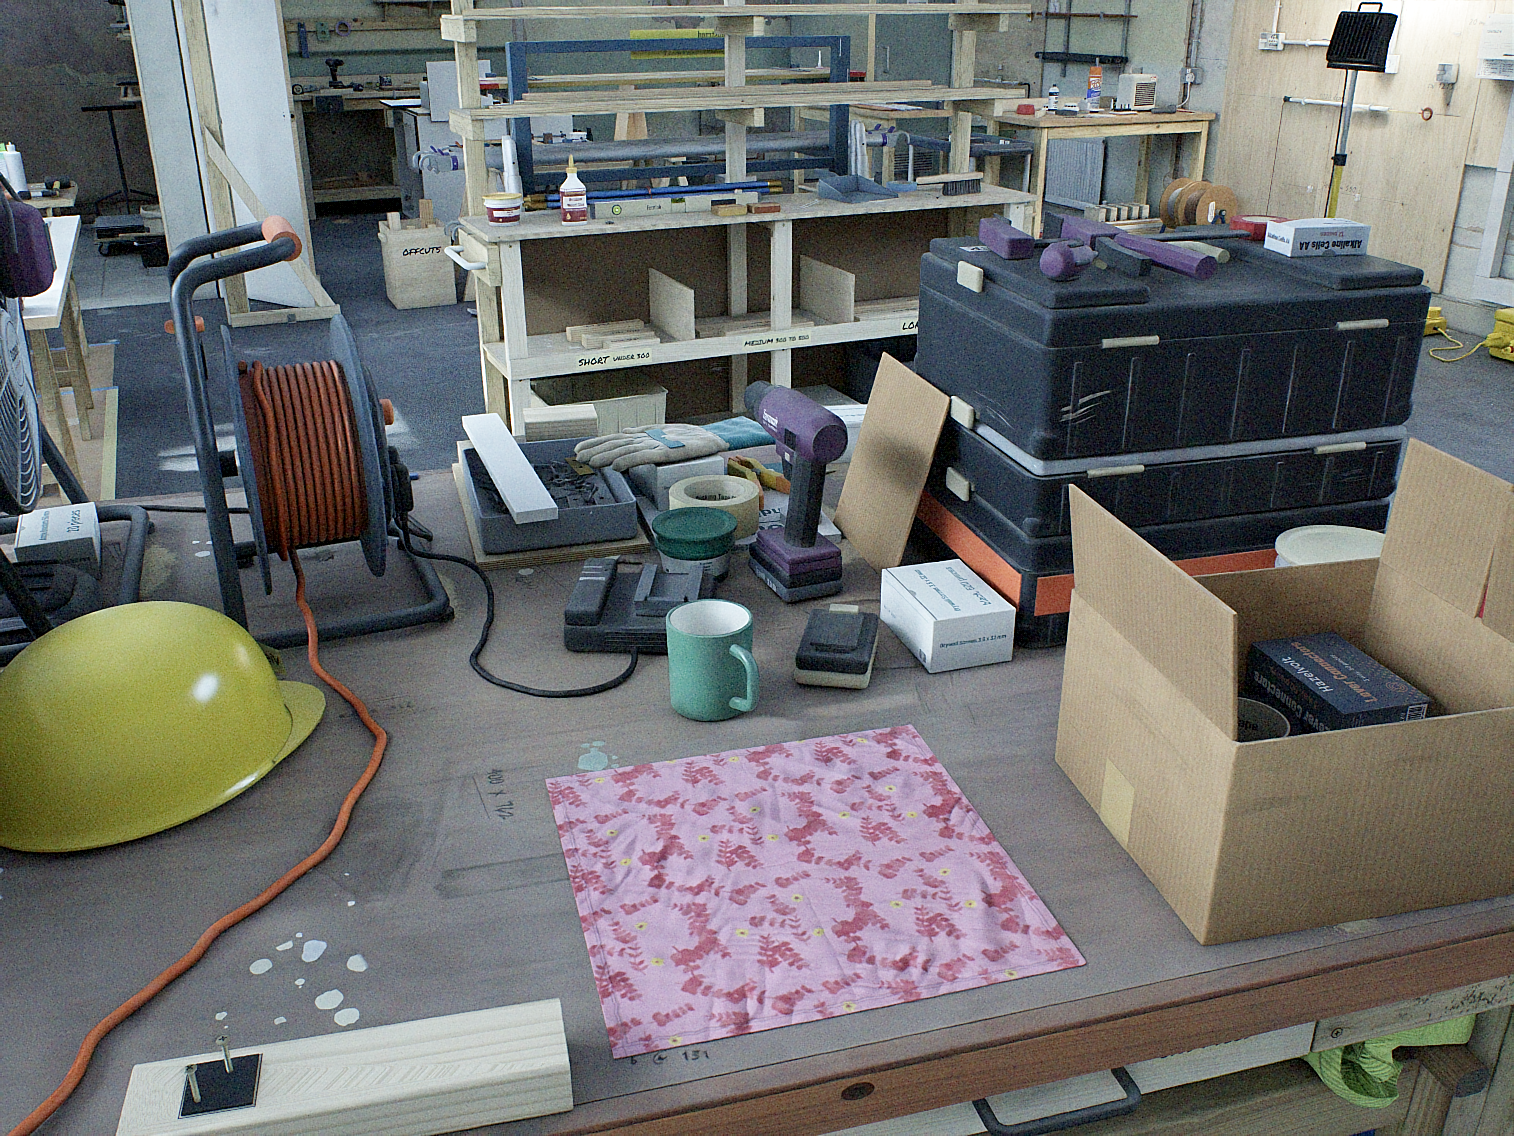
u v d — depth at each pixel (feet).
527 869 3.394
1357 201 23.039
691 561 4.927
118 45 31.059
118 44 31.052
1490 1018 4.261
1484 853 3.191
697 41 16.054
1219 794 2.970
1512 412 17.460
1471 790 3.096
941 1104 2.868
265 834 3.537
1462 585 3.504
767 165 17.007
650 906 3.250
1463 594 3.501
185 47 20.544
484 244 13.369
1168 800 3.206
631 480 5.960
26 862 3.421
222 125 22.926
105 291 24.808
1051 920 3.194
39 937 3.148
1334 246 4.574
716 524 5.012
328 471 4.442
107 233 27.930
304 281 22.312
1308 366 4.356
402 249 22.919
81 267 27.016
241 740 3.669
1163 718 3.195
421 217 23.677
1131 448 4.295
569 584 5.018
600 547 5.248
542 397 15.239
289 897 3.290
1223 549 4.562
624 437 5.681
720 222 13.990
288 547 4.853
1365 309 4.330
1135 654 3.308
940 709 4.140
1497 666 3.403
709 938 3.139
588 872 3.375
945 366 4.847
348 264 27.162
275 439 4.348
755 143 17.139
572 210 13.506
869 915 3.215
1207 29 25.688
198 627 3.693
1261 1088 4.231
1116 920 3.198
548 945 3.124
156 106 22.729
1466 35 20.577
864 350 16.758
